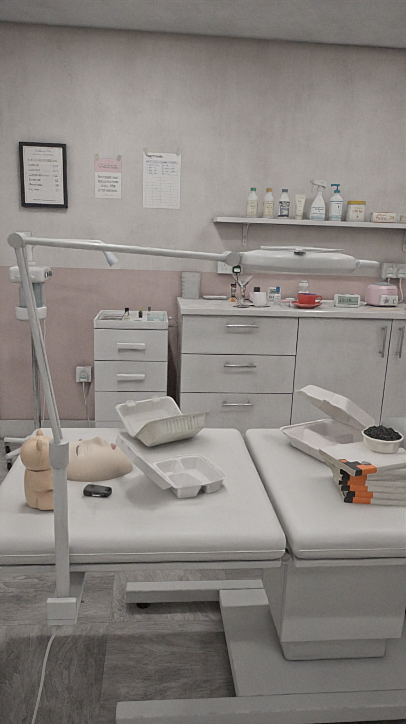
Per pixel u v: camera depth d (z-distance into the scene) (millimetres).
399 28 2620
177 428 1554
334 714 1357
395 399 2840
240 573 1999
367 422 1548
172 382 3233
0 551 1090
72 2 2453
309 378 2771
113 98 2832
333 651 1499
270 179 2998
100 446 1390
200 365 2706
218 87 2862
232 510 1235
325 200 3050
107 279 3054
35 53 2751
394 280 3195
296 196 2946
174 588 1791
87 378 3140
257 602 1739
